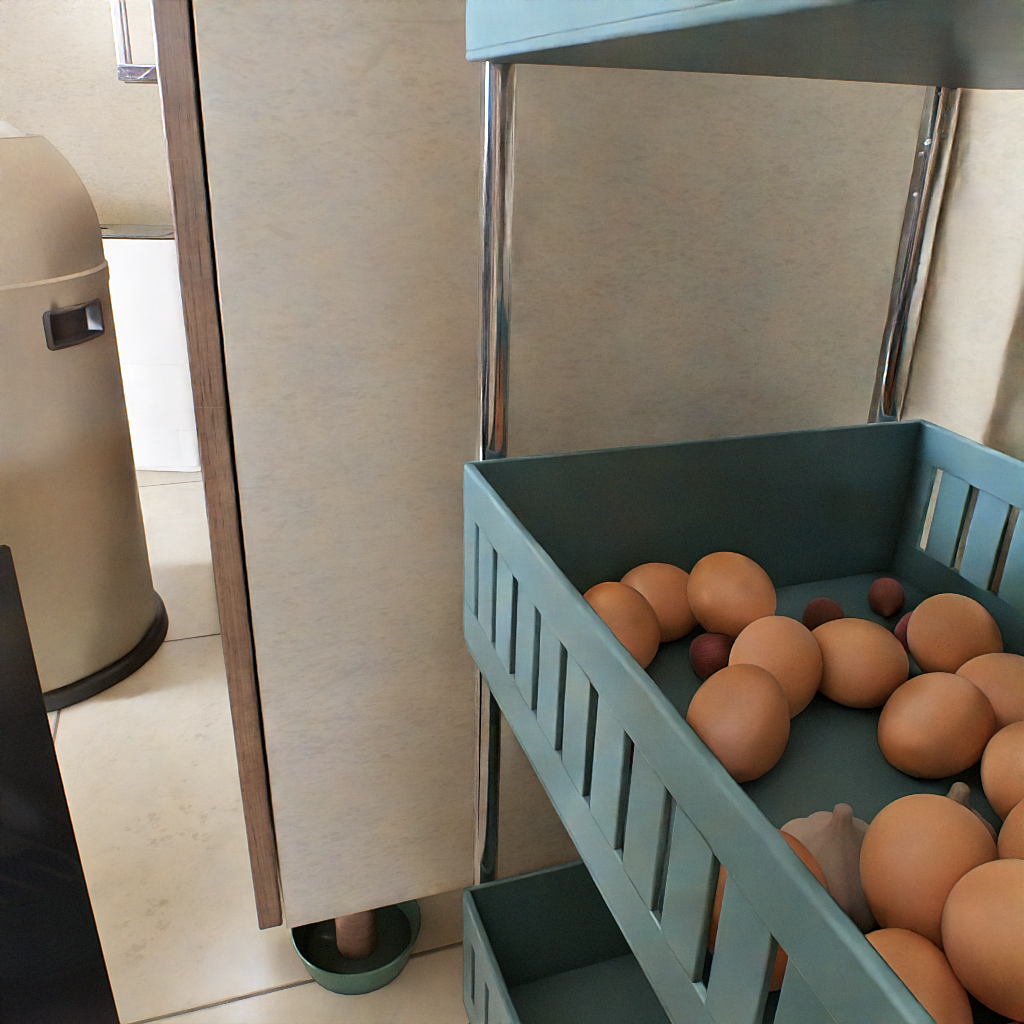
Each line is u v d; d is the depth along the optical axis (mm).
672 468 515
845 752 427
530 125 508
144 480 1779
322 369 524
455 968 778
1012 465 499
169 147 457
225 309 494
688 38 256
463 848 704
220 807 952
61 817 486
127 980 756
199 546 1518
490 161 426
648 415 607
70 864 498
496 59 379
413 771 659
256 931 807
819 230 594
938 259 628
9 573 428
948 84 450
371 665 613
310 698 607
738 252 581
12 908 474
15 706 448
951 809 298
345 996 750
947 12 175
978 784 407
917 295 533
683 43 273
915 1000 188
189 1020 724
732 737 383
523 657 413
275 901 668
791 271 599
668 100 528
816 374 638
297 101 466
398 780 658
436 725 650
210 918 819
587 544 517
